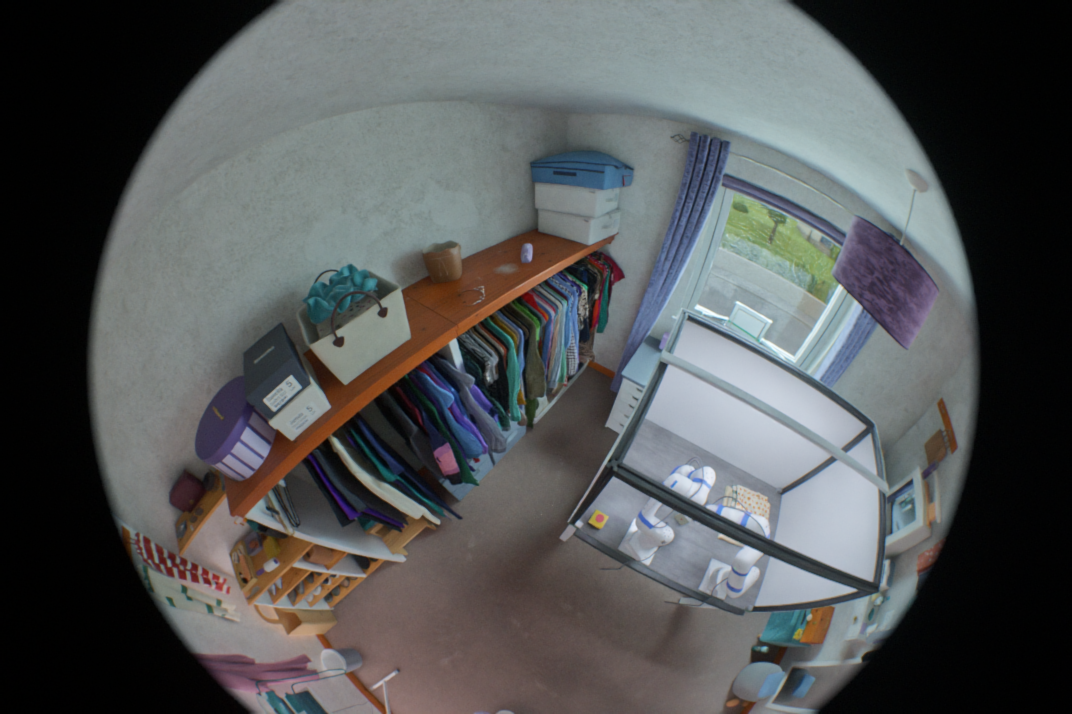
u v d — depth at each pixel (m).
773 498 1.005
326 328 0.681
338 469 0.864
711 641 0.913
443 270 1.131
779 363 0.740
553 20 0.187
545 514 1.803
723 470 1.186
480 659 1.012
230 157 0.249
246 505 0.433
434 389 1.017
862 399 0.912
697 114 0.685
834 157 0.288
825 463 0.721
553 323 1.509
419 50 0.249
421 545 1.595
